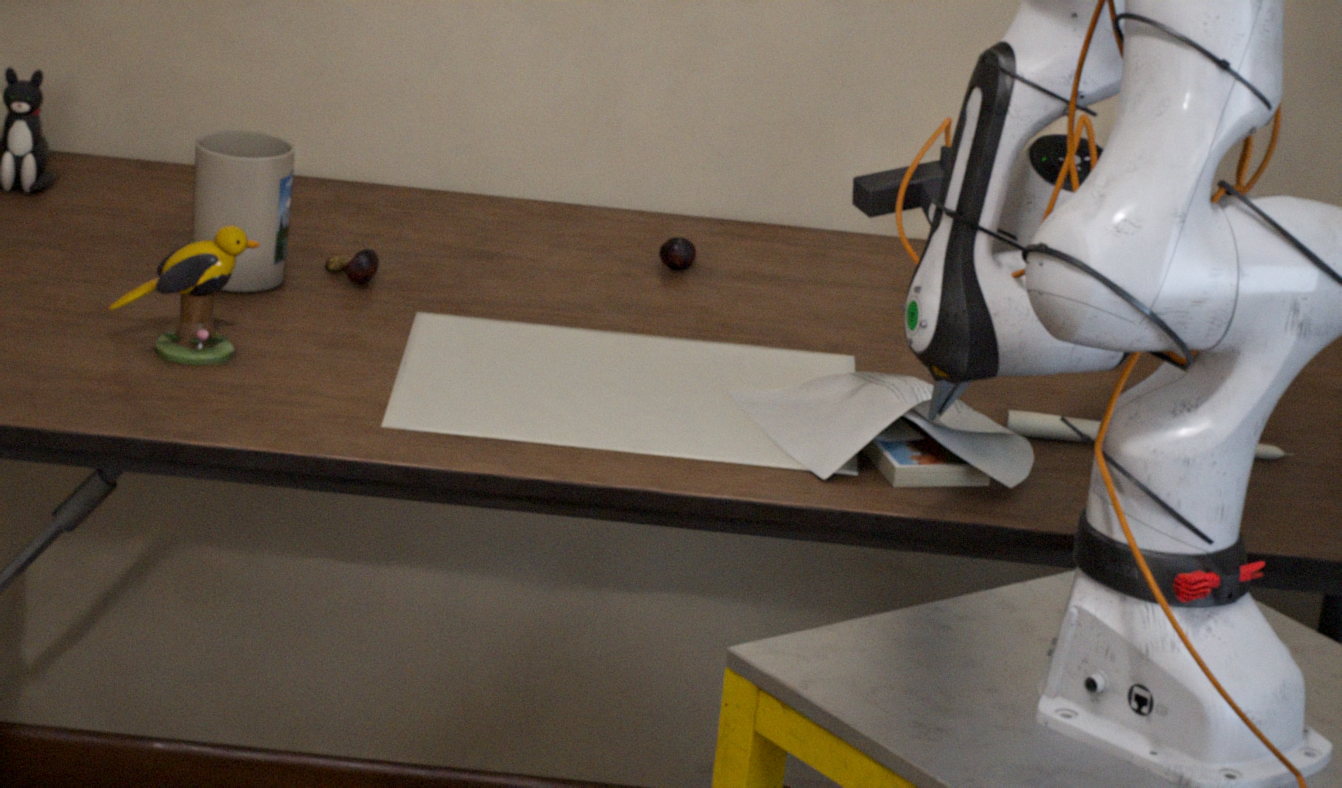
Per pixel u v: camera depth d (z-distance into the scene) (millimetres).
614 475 3113
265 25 3772
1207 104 2592
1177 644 2665
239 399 3195
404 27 3767
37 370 3214
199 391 3204
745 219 3824
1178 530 2668
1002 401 3371
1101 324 2595
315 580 3981
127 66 3792
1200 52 2590
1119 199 2595
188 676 4026
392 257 3587
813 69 3766
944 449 3191
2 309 3348
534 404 3250
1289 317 2631
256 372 3260
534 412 3232
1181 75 2595
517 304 3493
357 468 3095
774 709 2760
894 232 3823
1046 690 2738
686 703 4015
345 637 4003
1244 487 2690
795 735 2745
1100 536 2695
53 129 3818
